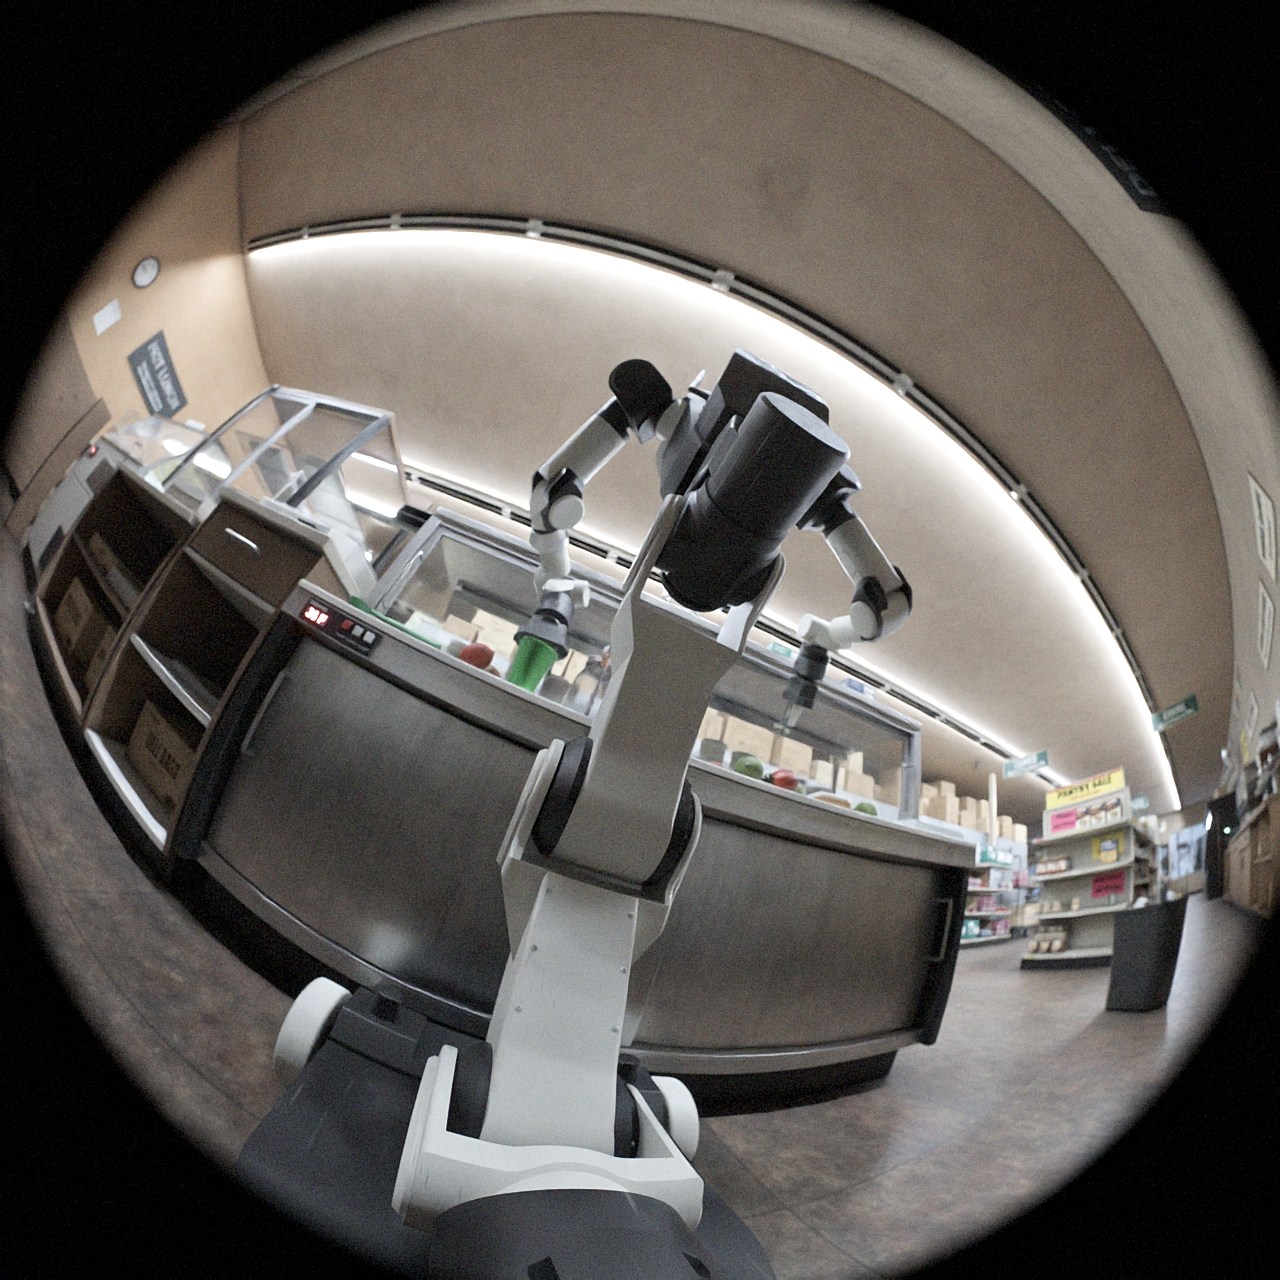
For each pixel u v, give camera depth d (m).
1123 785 1.616
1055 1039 0.378
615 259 1.597
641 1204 0.058
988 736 4.521
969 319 1.215
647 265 1.603
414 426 3.029
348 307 1.904
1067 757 4.223
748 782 0.714
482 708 0.631
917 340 1.478
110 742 0.312
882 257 1.165
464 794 0.617
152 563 0.786
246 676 0.501
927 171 0.607
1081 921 1.416
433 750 0.631
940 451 1.978
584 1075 0.188
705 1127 0.379
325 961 0.379
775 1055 0.508
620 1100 0.177
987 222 0.680
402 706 0.644
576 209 1.324
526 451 3.065
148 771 0.379
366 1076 0.177
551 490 0.696
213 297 1.107
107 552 0.423
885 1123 0.315
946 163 0.506
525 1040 0.199
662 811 0.371
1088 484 1.504
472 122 0.705
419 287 1.810
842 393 1.956
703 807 0.695
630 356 2.162
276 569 0.615
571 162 1.042
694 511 0.427
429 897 0.515
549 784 0.360
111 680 0.328
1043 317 0.926
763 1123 0.391
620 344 2.100
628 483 3.107
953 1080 0.414
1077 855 1.810
